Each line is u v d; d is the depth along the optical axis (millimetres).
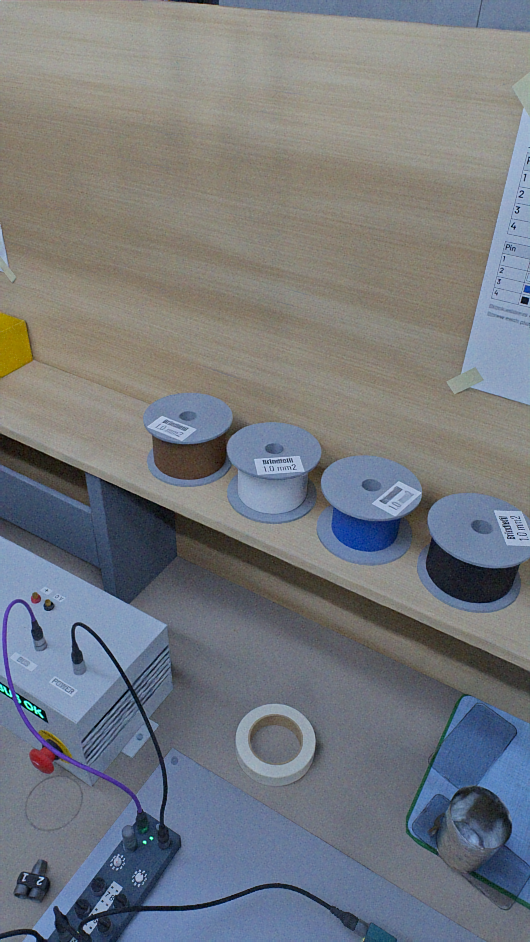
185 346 984
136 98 816
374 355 828
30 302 1114
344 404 889
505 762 964
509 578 760
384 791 930
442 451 848
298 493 879
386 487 818
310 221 781
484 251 697
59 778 930
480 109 633
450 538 751
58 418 1046
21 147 952
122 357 1066
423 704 1038
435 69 636
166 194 865
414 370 810
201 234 869
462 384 784
